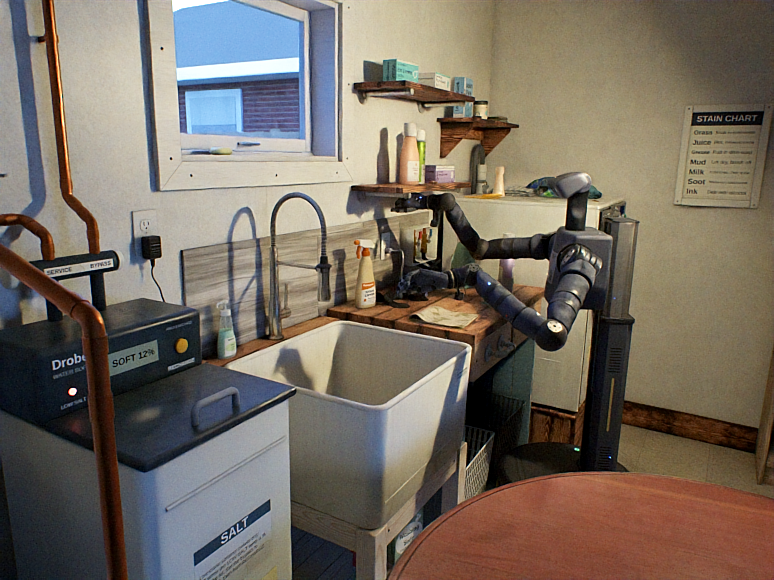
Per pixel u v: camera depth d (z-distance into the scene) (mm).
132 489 936
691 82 2882
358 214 2363
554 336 1663
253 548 1168
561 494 1268
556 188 2018
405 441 1539
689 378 3129
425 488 1733
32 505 1122
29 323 1183
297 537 2113
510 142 3394
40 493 1097
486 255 2480
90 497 1007
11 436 1115
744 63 2759
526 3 3211
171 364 1272
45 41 1207
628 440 3143
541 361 2769
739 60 2766
